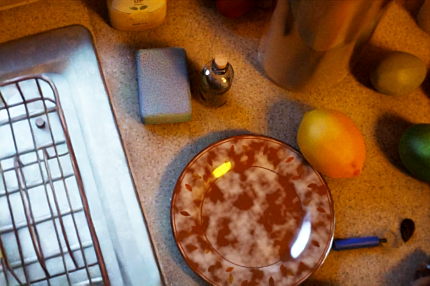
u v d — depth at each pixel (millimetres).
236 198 790
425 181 804
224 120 833
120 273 757
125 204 781
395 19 910
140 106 799
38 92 829
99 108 821
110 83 837
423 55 893
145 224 773
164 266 761
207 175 788
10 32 851
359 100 859
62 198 783
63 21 863
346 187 815
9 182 784
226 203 786
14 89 827
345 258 782
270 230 779
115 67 846
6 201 775
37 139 806
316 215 781
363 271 779
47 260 755
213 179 793
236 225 778
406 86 823
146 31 868
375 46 891
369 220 802
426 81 879
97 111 820
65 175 790
